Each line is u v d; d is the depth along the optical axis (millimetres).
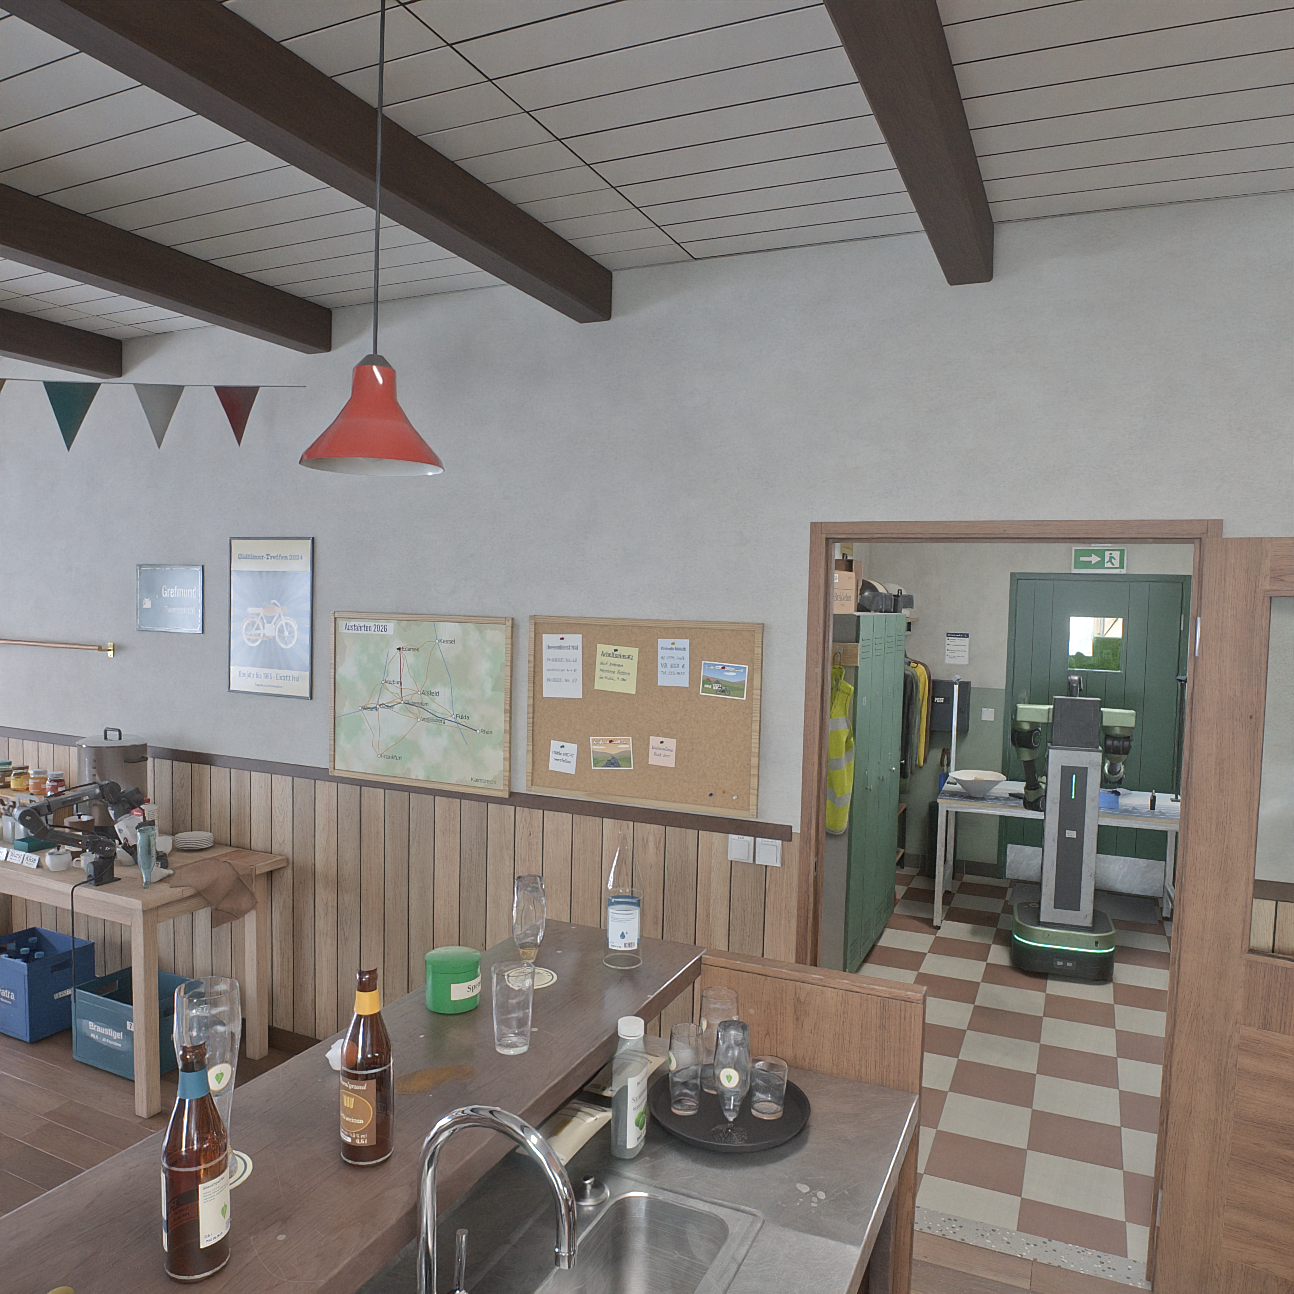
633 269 3118
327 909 3752
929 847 6627
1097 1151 3273
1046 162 2272
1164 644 6151
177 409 3998
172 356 4001
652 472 3116
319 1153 1278
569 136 2221
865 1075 1916
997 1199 2998
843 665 4391
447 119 2146
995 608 6579
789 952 2983
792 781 2960
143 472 4096
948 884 6259
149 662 4120
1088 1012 4432
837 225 2711
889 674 5060
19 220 2541
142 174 2449
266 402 3790
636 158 2326
